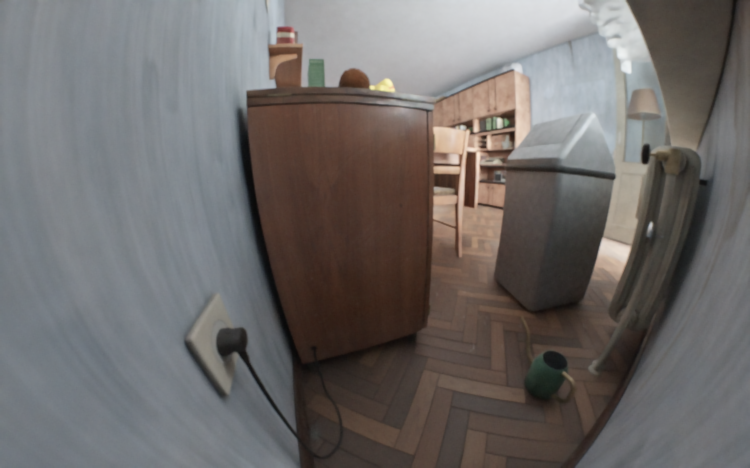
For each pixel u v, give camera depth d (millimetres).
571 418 338
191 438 91
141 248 101
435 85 3825
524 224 792
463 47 2315
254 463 151
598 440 214
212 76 211
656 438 68
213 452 104
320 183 438
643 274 323
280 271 461
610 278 916
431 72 3226
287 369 460
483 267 1228
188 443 85
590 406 346
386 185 494
